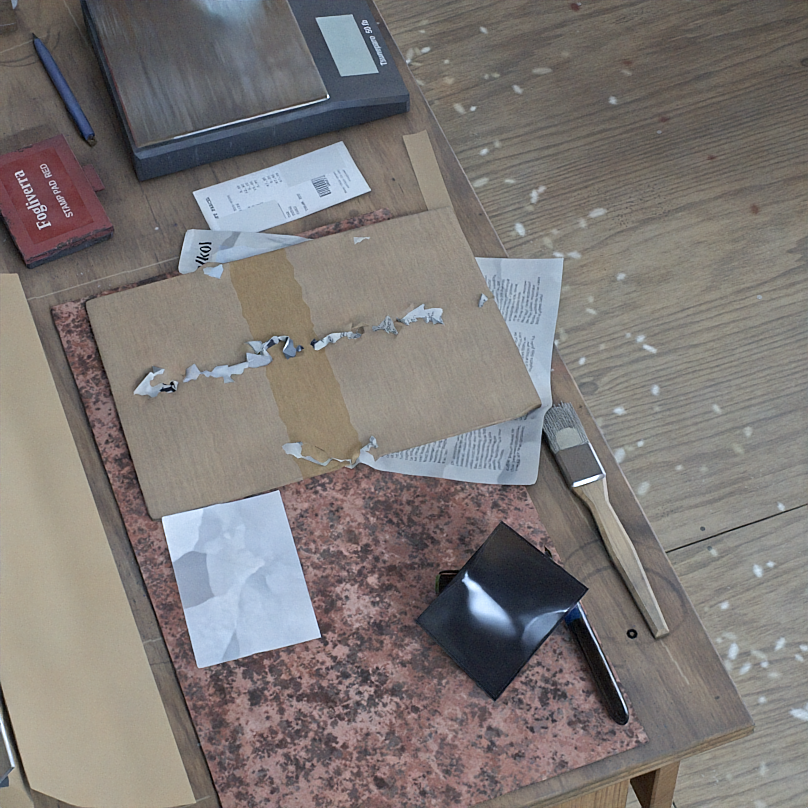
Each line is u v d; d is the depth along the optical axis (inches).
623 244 106.27
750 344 102.25
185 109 63.42
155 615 54.62
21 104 65.93
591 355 102.03
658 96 112.51
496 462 57.07
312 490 56.75
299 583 54.95
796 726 89.75
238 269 61.28
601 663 52.69
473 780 51.49
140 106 63.53
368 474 57.03
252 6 66.09
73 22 68.13
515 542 53.61
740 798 87.79
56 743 48.24
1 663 48.09
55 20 68.20
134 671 51.42
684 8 116.57
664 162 109.61
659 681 53.17
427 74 113.85
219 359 59.20
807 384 100.72
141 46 65.10
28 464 54.66
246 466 57.06
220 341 59.60
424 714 52.60
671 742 52.13
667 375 101.21
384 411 58.02
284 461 57.13
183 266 61.56
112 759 49.28
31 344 57.72
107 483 57.16
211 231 62.46
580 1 117.07
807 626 92.70
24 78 66.62
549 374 59.00
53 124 65.38
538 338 59.84
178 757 50.16
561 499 56.56
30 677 49.03
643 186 108.62
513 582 53.22
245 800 51.28
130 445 57.52
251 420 57.89
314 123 64.10
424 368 58.83
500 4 117.05
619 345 102.37
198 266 61.59
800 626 92.70
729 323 103.06
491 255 61.80
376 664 53.49
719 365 101.51
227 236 62.30
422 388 58.45
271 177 63.84
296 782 51.55
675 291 104.35
